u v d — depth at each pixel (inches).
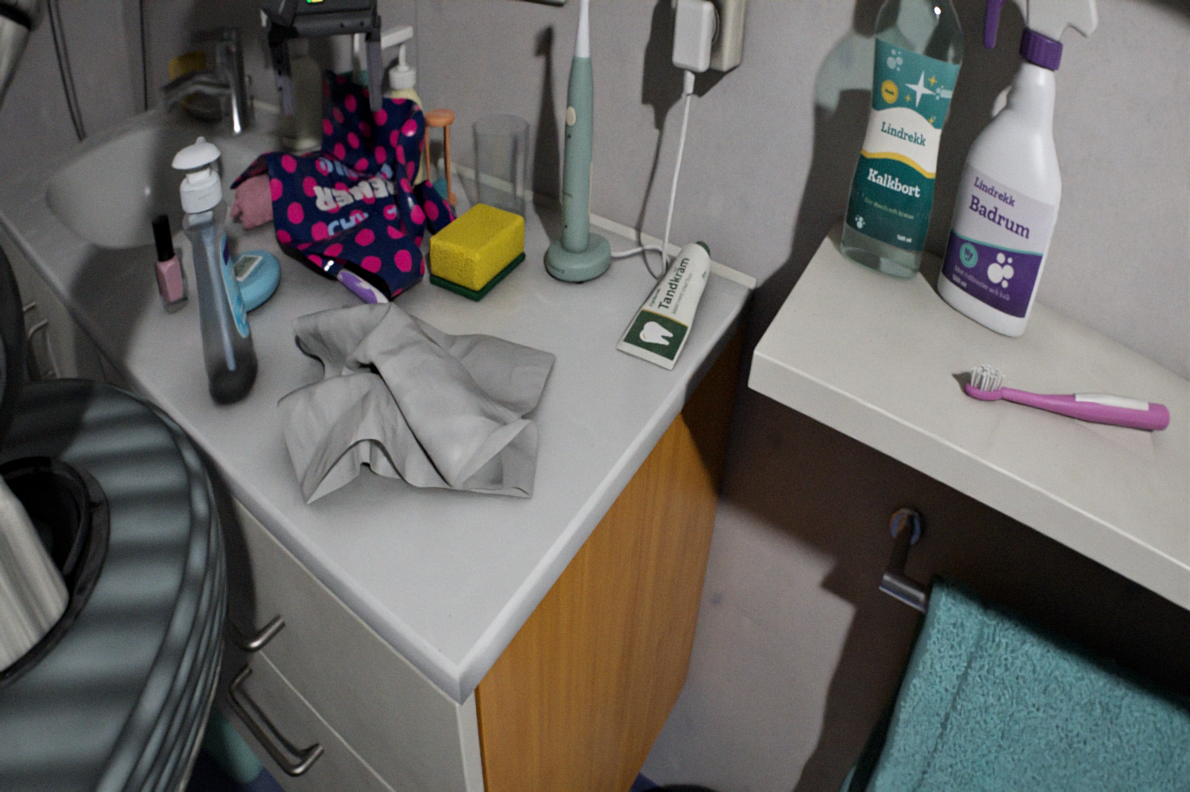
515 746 19.71
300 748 27.05
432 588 16.92
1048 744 23.78
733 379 30.47
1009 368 19.03
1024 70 17.58
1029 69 17.42
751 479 33.00
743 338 30.13
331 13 23.95
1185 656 22.77
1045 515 15.30
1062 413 17.31
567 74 30.36
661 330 25.53
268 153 27.66
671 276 27.06
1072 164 20.15
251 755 45.70
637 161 30.12
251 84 44.13
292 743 27.60
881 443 17.36
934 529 28.34
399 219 30.30
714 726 41.32
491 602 16.78
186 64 42.49
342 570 17.03
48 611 9.44
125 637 10.23
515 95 32.35
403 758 19.68
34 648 9.40
